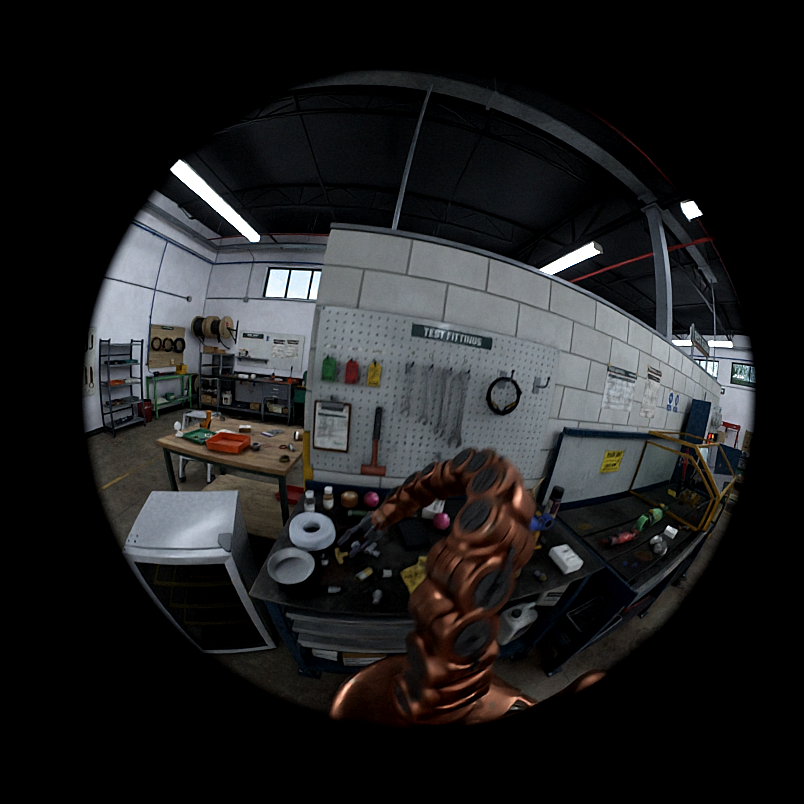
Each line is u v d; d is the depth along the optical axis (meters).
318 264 4.408
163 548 0.403
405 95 1.075
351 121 1.425
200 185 1.255
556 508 0.925
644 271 2.983
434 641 0.176
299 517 0.726
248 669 0.446
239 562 0.608
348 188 2.717
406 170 0.902
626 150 0.948
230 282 4.098
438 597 0.211
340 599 0.483
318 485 1.008
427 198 2.910
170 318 3.057
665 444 1.391
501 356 1.059
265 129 1.256
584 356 1.164
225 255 3.933
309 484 1.000
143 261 1.899
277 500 1.691
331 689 0.512
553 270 2.988
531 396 1.120
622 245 2.615
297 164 2.061
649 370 1.296
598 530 0.931
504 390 1.090
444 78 0.679
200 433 1.318
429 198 2.914
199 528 0.574
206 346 3.845
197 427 1.405
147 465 1.614
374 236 0.899
